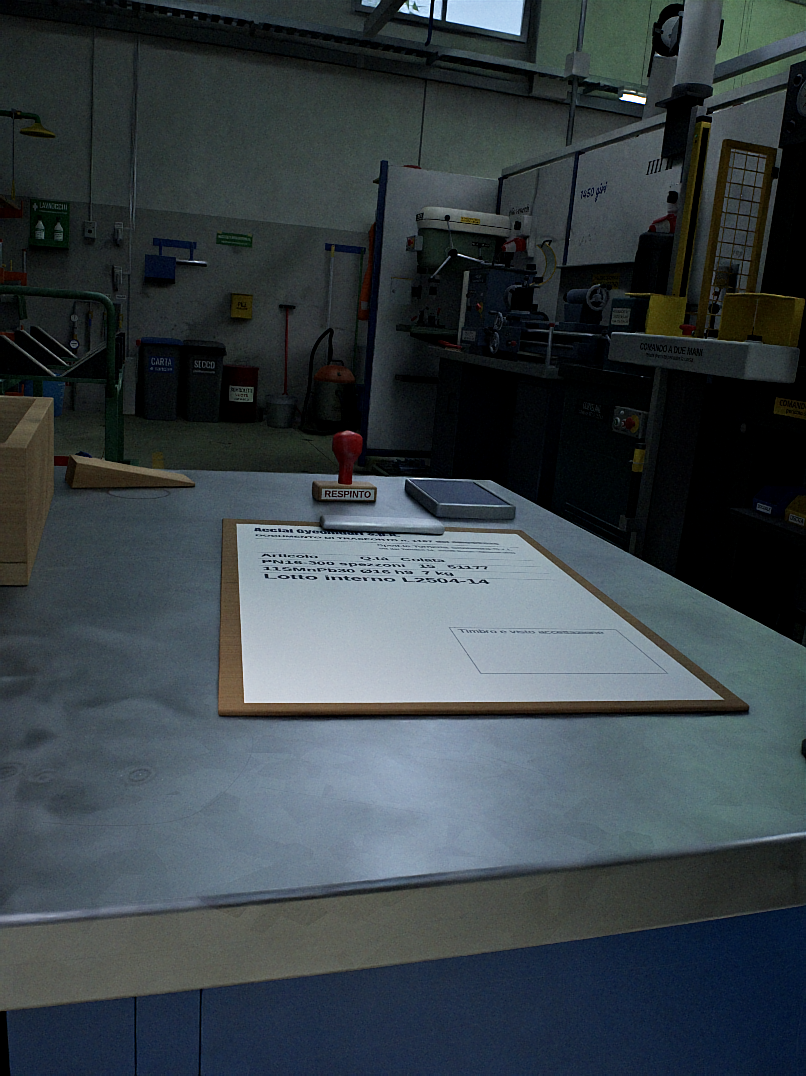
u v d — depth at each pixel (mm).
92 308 7157
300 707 345
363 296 5563
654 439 2482
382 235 5433
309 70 7157
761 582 2744
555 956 323
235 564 528
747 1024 364
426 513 730
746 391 2526
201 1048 290
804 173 2429
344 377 7207
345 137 7371
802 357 2579
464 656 413
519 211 5250
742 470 2564
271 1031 296
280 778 297
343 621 445
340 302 7711
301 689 361
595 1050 342
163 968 233
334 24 7119
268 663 384
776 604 2686
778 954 358
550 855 266
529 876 259
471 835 273
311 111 7243
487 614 476
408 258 5505
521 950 318
